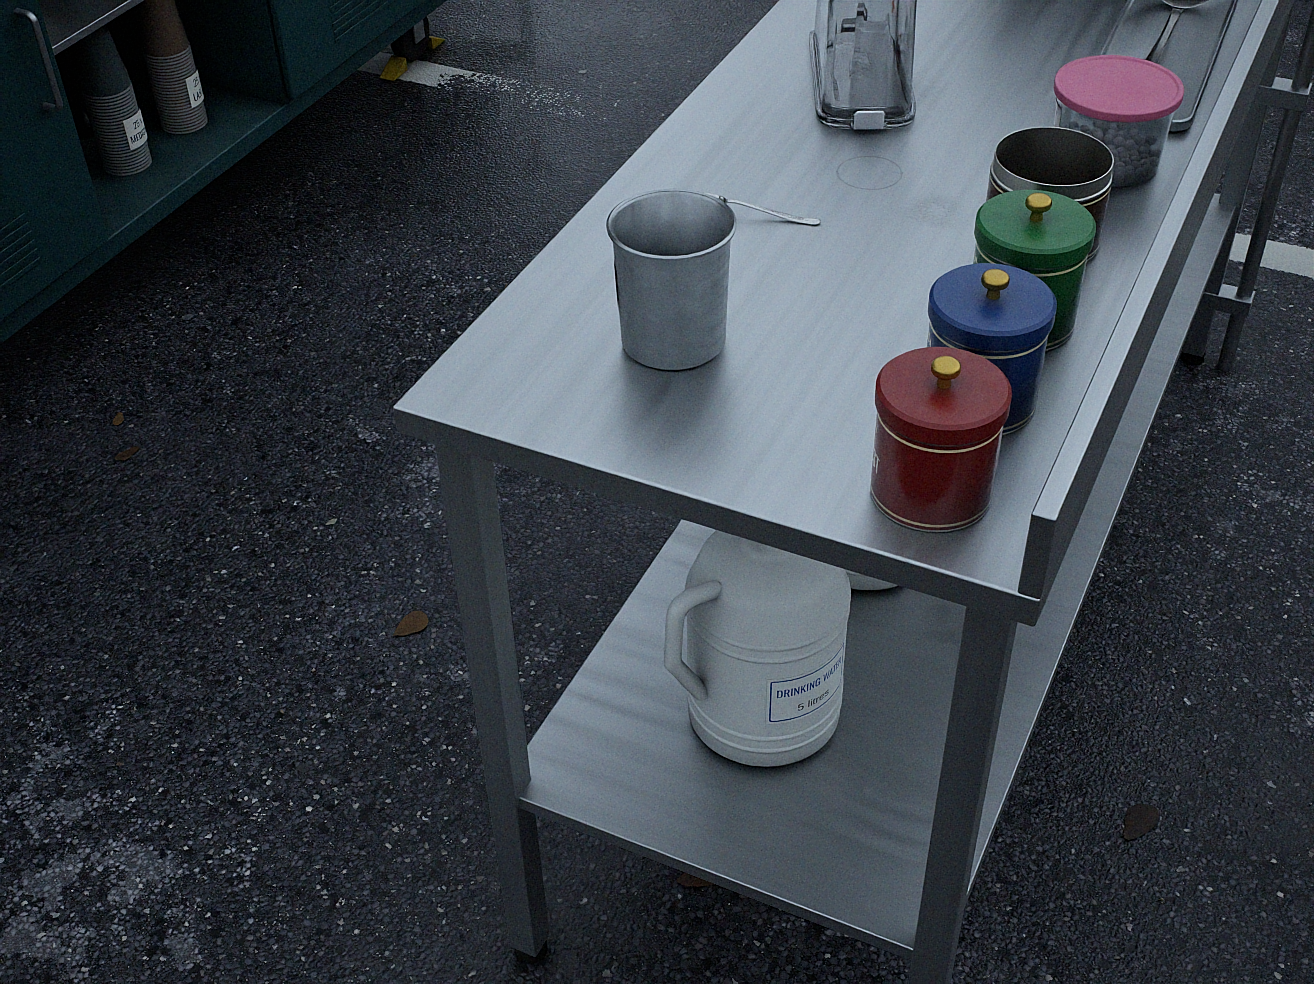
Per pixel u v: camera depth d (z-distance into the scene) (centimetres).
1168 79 157.3
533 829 177.5
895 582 121.3
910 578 120.4
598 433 131.4
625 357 139.2
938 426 114.4
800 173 161.7
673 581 194.8
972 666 126.5
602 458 129.1
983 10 188.7
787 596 158.2
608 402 134.5
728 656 162.1
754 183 160.5
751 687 163.9
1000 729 176.3
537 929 188.0
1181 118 167.7
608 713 179.3
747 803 169.5
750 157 164.4
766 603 158.0
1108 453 210.8
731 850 165.1
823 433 130.8
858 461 128.0
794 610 158.3
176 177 295.7
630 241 137.4
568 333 142.0
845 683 181.8
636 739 176.4
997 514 123.0
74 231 269.8
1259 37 164.4
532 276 148.9
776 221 155.1
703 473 127.4
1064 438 129.6
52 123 258.5
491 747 165.5
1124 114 152.0
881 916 158.8
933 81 175.7
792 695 164.8
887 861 163.6
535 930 187.4
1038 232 132.8
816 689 166.0
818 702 167.7
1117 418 132.2
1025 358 125.0
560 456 129.5
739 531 125.5
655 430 131.6
